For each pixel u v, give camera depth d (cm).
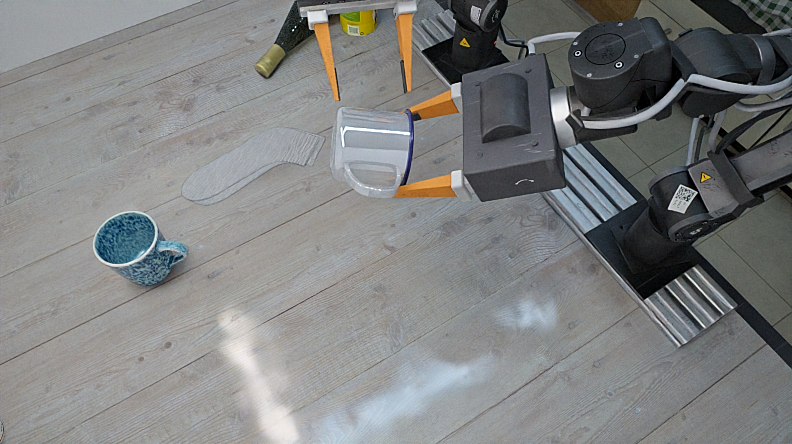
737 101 46.4
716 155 65.0
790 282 159.9
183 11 110.7
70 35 103.1
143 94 99.3
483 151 50.0
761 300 157.0
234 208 87.2
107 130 95.0
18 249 83.2
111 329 77.0
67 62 103.2
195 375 73.8
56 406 71.6
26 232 84.7
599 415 71.7
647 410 72.0
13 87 99.9
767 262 163.2
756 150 63.3
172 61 103.6
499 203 88.1
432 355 75.5
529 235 85.2
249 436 70.0
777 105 48.8
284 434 70.1
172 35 107.1
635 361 75.3
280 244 84.0
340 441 69.8
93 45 105.5
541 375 74.2
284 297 79.6
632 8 189.5
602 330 77.5
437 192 53.9
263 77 101.7
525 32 212.7
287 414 71.4
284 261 82.6
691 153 74.3
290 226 85.6
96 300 79.1
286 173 90.7
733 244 166.2
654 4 178.5
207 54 104.6
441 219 86.5
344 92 100.0
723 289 81.2
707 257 163.8
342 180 55.7
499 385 73.5
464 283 81.0
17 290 79.8
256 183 89.7
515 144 48.8
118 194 88.4
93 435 69.9
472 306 79.2
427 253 83.5
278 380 73.6
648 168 180.3
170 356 75.1
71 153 92.4
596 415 71.7
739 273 161.3
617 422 71.2
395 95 99.7
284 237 84.6
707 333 77.4
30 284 80.3
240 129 95.4
